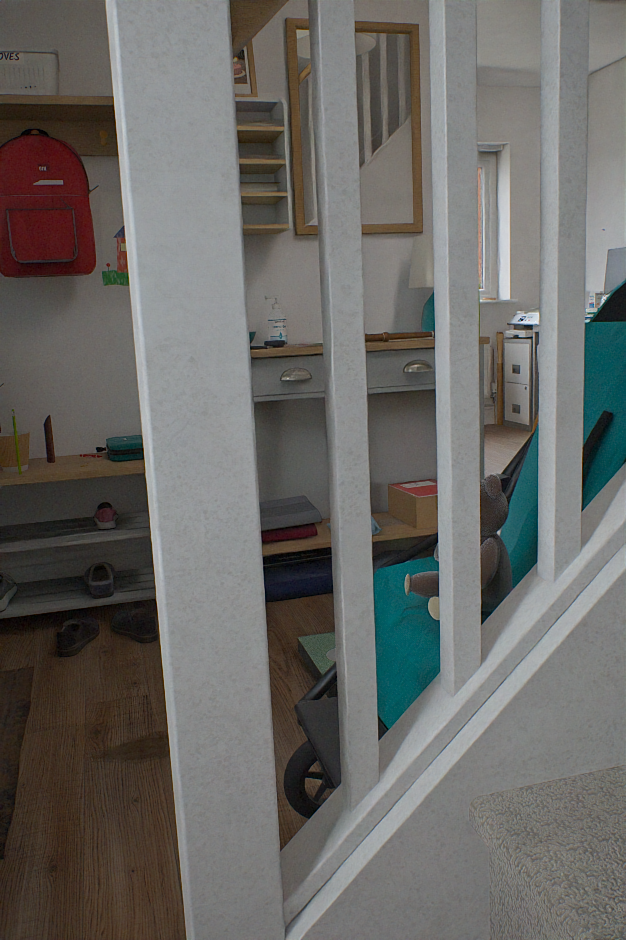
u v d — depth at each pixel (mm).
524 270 6102
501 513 1151
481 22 4497
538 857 693
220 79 622
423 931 795
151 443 656
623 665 803
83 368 2612
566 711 795
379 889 773
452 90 700
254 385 2443
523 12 4372
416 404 2938
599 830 724
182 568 680
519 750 788
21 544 2360
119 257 2582
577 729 802
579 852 696
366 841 784
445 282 733
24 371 2567
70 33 2436
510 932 769
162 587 679
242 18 632
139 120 611
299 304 2762
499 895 786
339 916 766
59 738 1765
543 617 797
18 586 2606
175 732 704
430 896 790
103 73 2479
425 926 795
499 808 764
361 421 730
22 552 2661
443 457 774
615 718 812
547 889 657
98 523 2489
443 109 704
